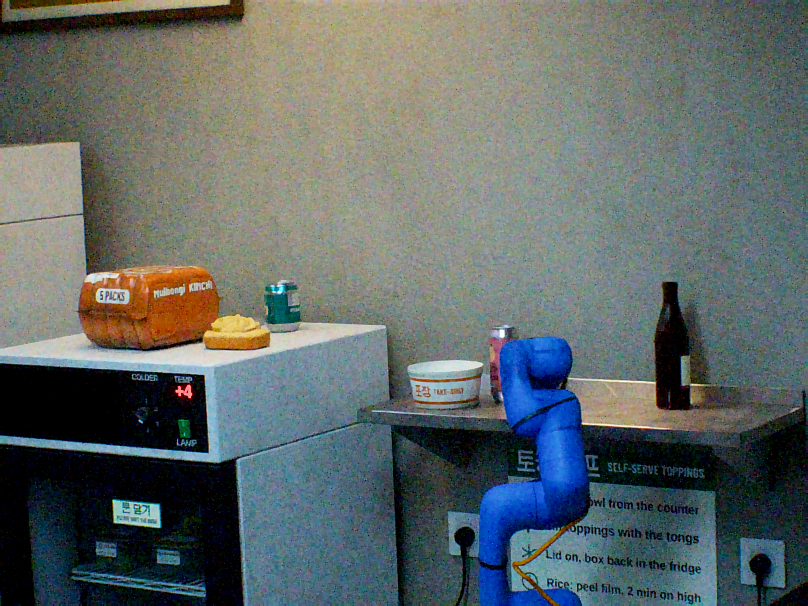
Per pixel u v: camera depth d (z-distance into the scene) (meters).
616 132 3.852
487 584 3.528
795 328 3.703
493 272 4.033
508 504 3.491
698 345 3.812
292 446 3.866
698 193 3.776
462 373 3.836
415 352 4.154
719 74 3.724
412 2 4.060
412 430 3.941
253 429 3.763
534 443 4.029
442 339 4.116
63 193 4.460
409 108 4.093
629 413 3.716
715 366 3.798
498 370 3.896
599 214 3.892
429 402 3.855
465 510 4.134
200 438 3.695
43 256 4.413
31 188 4.375
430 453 4.163
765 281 3.724
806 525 3.735
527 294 3.998
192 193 4.415
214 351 3.836
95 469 3.848
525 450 4.037
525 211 3.978
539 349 3.518
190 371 3.691
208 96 4.362
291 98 4.246
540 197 3.957
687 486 3.854
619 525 3.943
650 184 3.827
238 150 4.335
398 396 4.189
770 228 3.706
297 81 4.232
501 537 3.500
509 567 4.093
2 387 3.948
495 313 4.042
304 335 4.016
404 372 4.174
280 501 3.838
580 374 3.955
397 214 4.138
